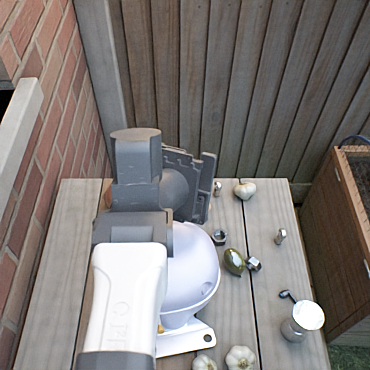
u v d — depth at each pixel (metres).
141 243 0.307
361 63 1.145
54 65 0.887
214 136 1.460
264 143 1.460
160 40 1.134
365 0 0.993
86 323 0.675
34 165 0.770
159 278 0.287
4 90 0.680
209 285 0.559
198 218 0.489
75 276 0.734
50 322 0.684
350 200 1.201
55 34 0.892
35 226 0.778
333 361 1.346
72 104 1.037
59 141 0.928
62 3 0.942
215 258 0.563
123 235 0.325
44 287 0.728
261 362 0.606
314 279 1.513
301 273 0.687
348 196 1.215
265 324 0.639
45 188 0.834
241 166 1.588
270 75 1.206
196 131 1.448
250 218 0.769
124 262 0.290
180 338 0.629
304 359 0.600
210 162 0.462
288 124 1.378
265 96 1.277
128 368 0.213
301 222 1.680
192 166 0.452
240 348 0.585
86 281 0.737
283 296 0.655
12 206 0.670
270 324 0.639
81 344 0.654
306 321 0.601
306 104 1.287
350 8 1.010
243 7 1.028
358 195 1.198
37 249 0.790
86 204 0.839
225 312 0.659
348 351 1.360
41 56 0.803
